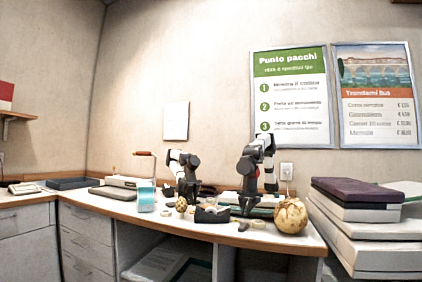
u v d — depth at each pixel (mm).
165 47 1488
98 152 1694
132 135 1543
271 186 974
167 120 1401
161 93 1462
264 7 1197
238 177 1191
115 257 782
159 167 1418
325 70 1022
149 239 1034
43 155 1335
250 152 660
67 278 901
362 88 939
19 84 1125
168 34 1489
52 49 1351
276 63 1140
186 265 876
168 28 1495
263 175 1134
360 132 934
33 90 1235
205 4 1379
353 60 963
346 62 979
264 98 1157
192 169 843
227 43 1284
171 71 1444
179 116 1364
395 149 856
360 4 951
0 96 944
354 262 361
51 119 1400
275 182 954
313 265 529
